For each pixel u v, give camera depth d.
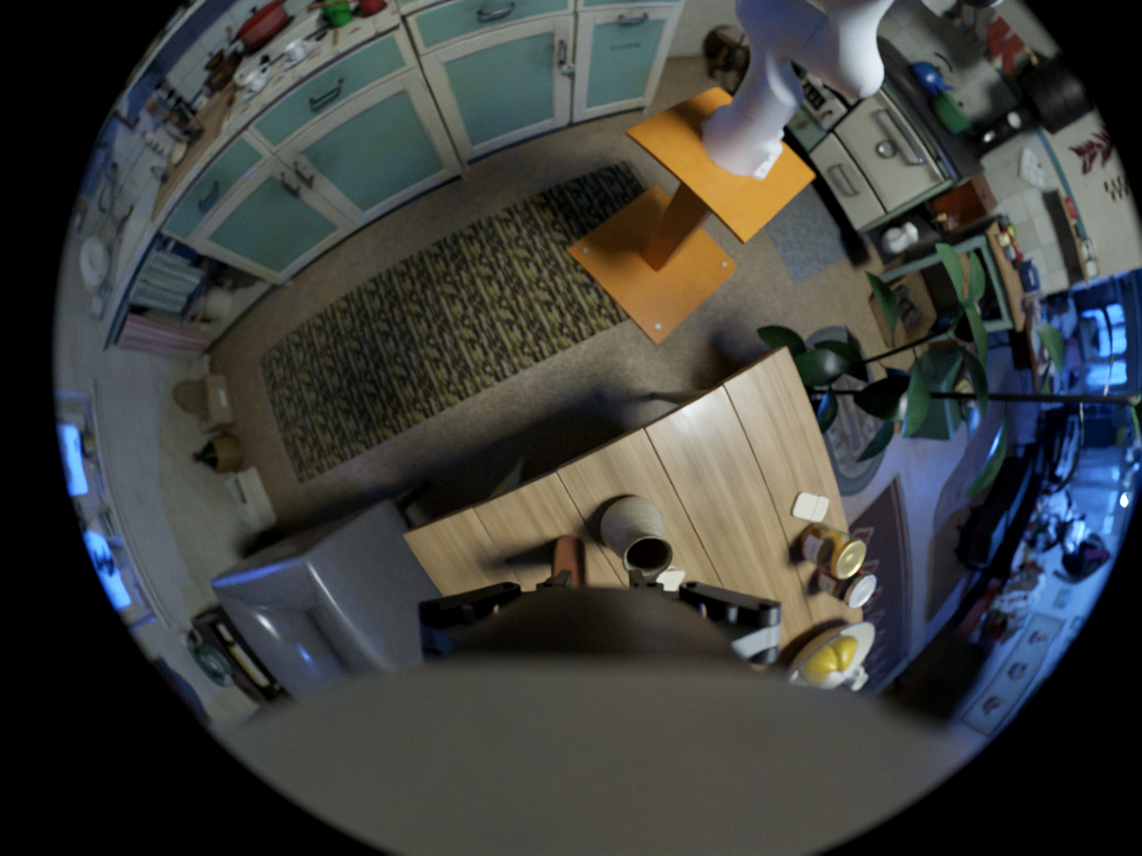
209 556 0.537
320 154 0.659
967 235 0.994
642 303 1.246
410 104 0.711
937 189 0.756
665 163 0.584
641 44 0.886
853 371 0.690
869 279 0.569
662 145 0.589
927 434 1.169
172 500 0.460
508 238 1.231
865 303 1.398
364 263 1.161
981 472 0.284
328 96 0.495
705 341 1.274
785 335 0.896
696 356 1.264
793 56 0.305
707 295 1.277
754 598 0.097
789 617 0.456
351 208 0.960
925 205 0.884
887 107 0.742
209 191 0.407
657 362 1.246
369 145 0.763
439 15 0.487
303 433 1.051
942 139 0.612
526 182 1.268
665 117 0.600
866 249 1.441
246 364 1.035
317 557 0.427
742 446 0.478
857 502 1.286
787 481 0.481
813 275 1.368
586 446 1.188
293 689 0.304
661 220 0.966
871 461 1.311
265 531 0.951
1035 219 0.527
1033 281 0.598
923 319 1.364
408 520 1.080
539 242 1.242
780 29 0.269
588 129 1.327
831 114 1.013
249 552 0.779
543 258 1.237
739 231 0.585
